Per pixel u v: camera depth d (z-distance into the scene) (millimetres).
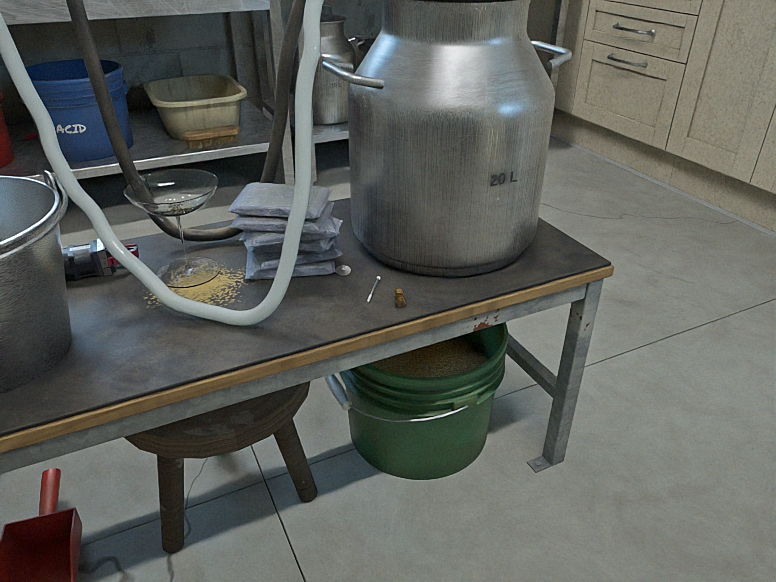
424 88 750
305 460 1018
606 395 1290
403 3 745
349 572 944
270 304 746
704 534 1005
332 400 1272
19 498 1057
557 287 885
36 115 743
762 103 1795
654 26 2074
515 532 1006
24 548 966
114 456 1139
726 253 1825
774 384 1323
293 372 747
